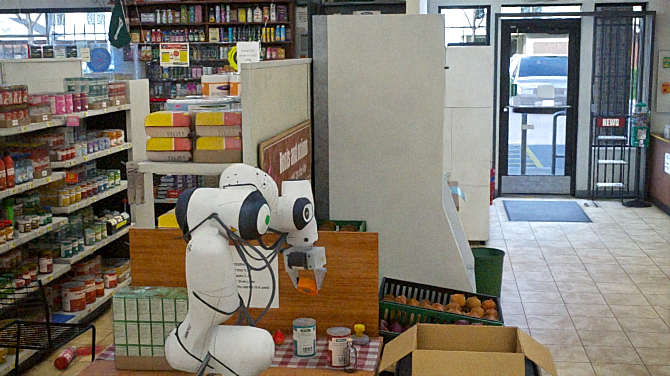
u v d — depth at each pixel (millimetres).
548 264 7478
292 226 2289
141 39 11127
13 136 5714
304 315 2957
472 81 7979
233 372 1974
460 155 8100
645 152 10413
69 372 5072
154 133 3017
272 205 2094
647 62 10394
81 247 5927
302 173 3858
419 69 4083
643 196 10494
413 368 2517
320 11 8455
